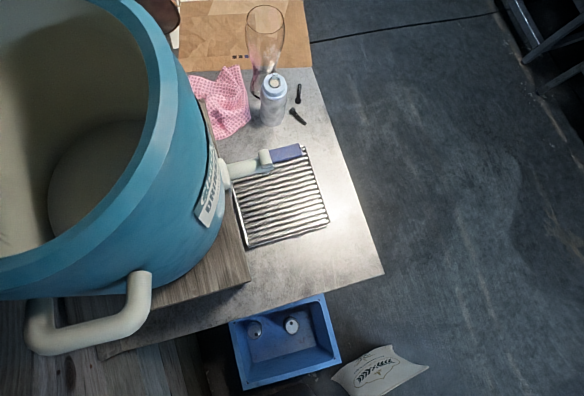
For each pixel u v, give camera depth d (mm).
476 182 1799
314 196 766
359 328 1571
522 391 1536
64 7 288
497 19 2119
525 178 1826
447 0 2133
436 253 1685
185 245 379
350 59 1951
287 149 518
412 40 2018
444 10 2106
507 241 1723
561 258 1717
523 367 1563
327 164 812
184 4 907
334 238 766
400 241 1690
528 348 1587
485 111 1921
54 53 351
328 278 742
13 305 428
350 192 797
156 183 241
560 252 1725
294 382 1494
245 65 867
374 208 1727
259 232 754
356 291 1614
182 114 264
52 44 339
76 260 217
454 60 2002
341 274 746
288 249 754
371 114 1866
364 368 1340
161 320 700
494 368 1552
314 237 764
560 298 1661
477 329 1597
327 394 1487
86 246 217
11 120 382
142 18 262
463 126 1884
